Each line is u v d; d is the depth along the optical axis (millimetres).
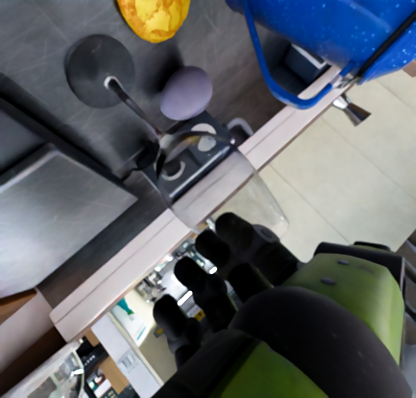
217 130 356
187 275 95
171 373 1252
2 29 121
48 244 228
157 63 220
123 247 375
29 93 157
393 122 1510
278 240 84
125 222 384
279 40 378
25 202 157
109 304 348
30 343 343
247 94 448
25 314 352
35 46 139
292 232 1324
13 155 138
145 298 1696
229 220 85
